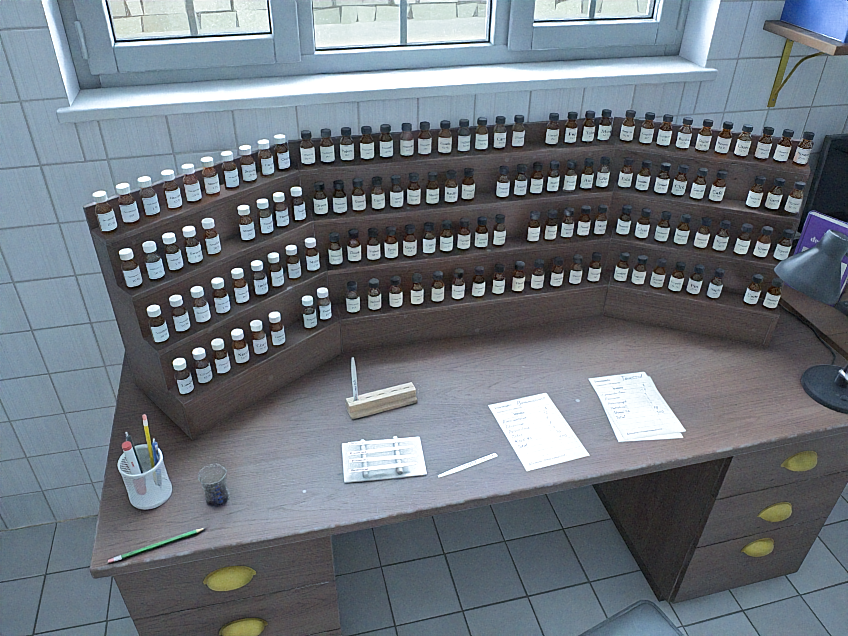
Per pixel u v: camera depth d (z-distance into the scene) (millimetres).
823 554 2133
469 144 1712
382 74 1728
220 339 1464
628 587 2036
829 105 2005
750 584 2045
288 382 1634
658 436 1506
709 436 1508
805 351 1764
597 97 1809
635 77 1775
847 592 2022
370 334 1724
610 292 1834
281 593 1435
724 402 1600
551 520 2236
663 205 1783
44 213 1628
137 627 1385
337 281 1685
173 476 1394
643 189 1786
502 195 1738
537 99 1772
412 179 1663
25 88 1464
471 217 1746
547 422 1538
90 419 2001
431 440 1489
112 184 1630
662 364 1713
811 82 1943
